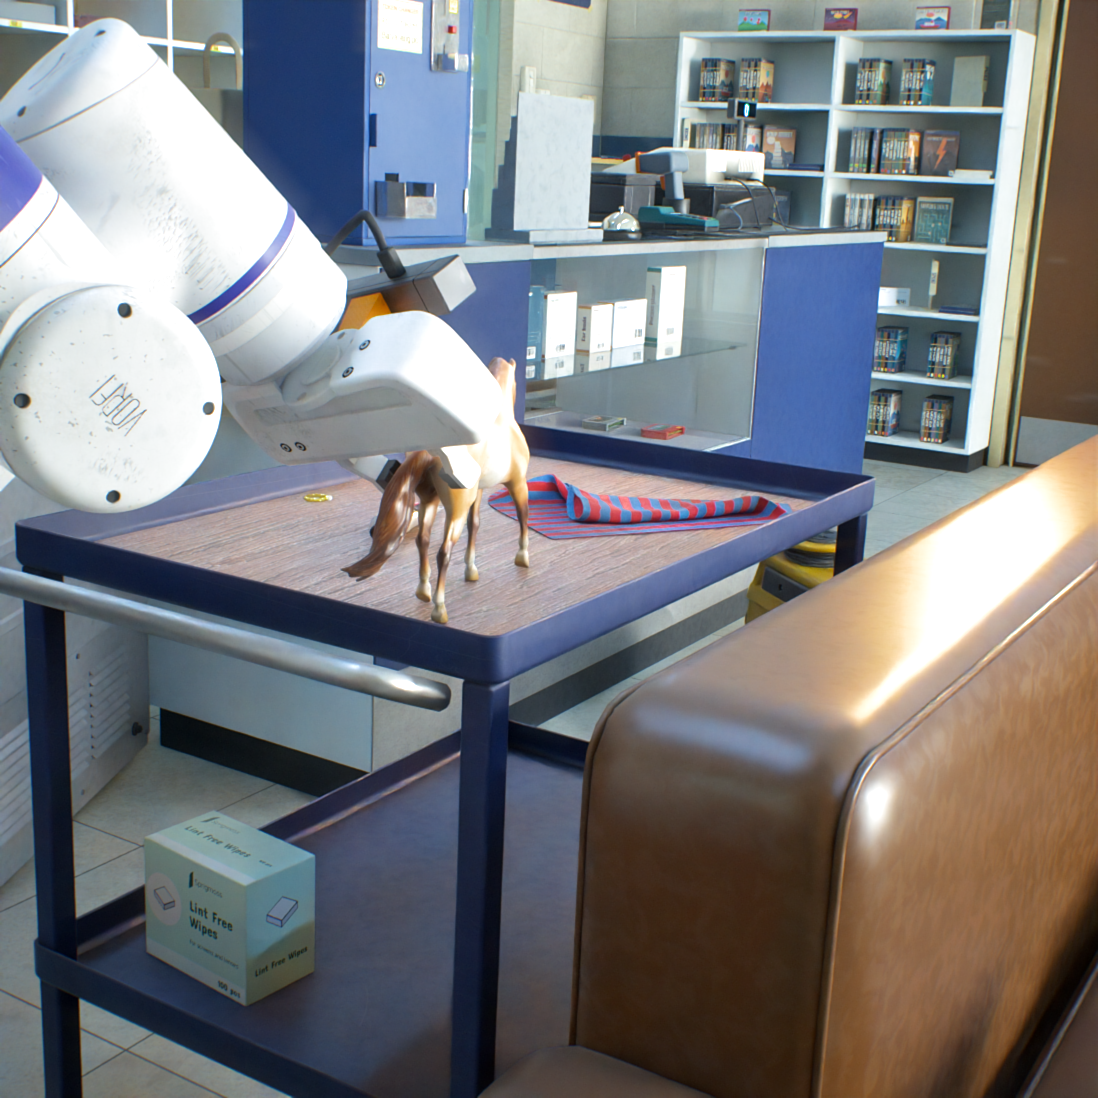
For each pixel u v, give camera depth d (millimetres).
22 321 615
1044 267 5684
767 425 3615
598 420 3577
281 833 1392
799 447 3812
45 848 1128
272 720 2573
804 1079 807
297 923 1156
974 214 5697
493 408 867
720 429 3591
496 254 2515
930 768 858
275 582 1044
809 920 783
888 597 1054
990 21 5438
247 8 2365
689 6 6170
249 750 2631
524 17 5866
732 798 791
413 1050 1083
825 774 777
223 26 4223
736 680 867
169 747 2742
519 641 881
